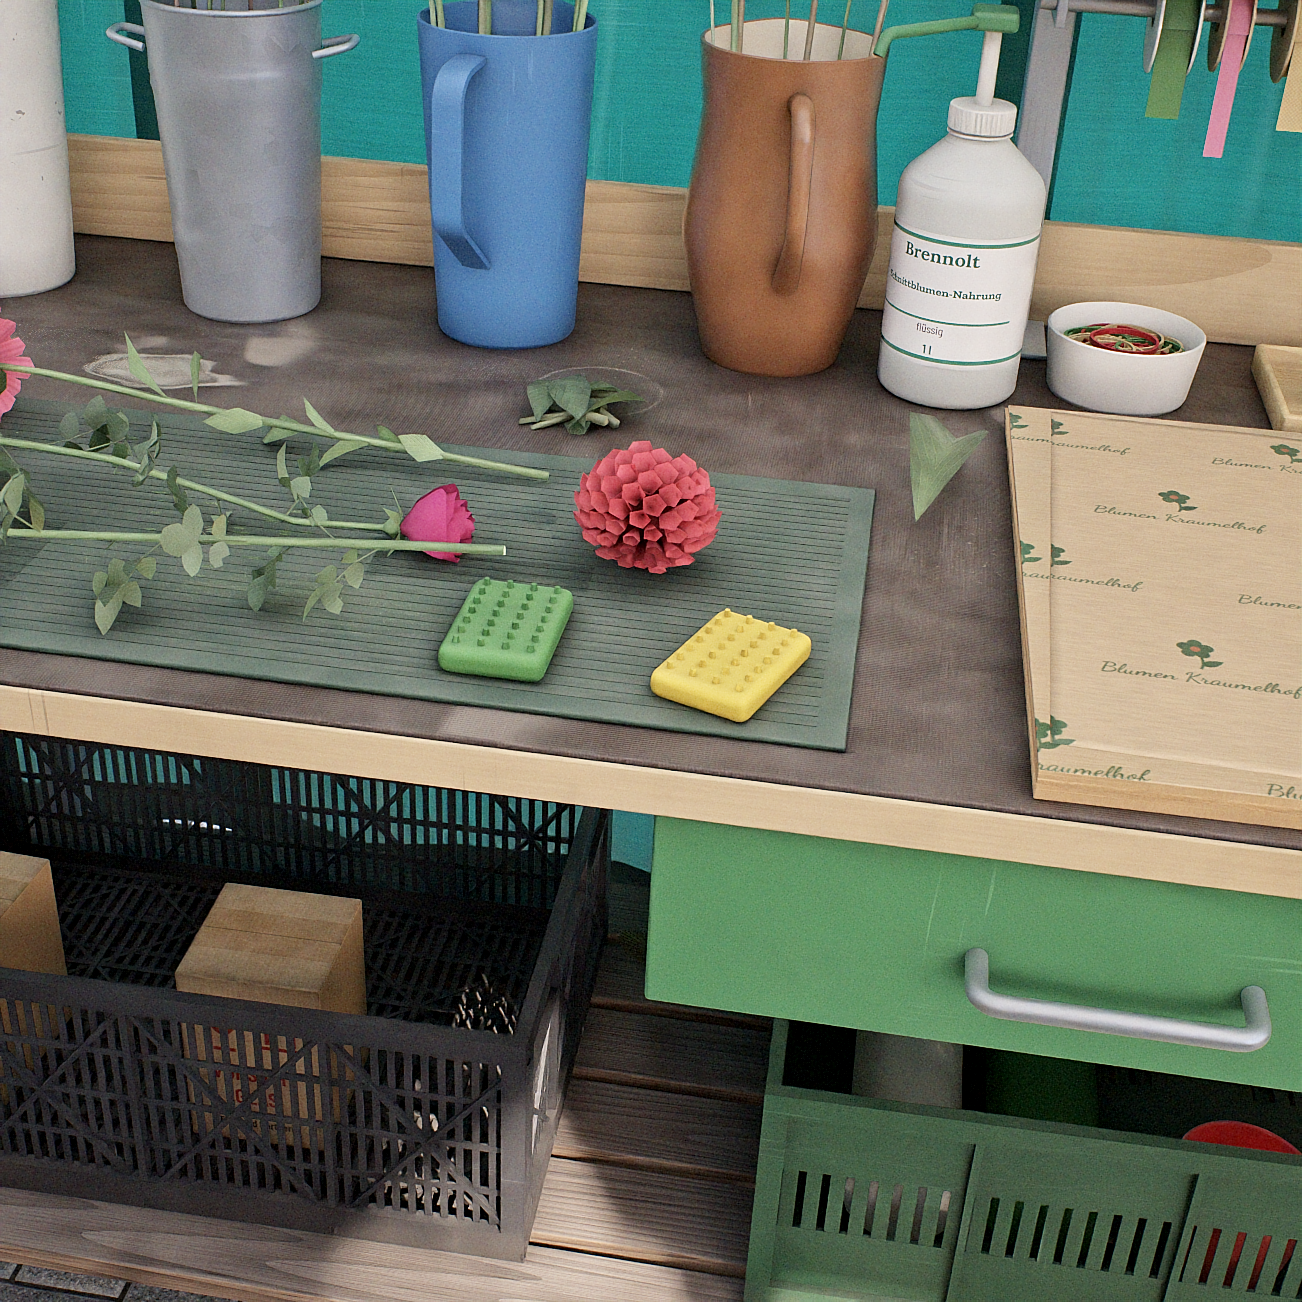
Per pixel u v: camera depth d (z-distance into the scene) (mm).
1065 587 1032
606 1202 1417
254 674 938
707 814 894
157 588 1012
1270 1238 1290
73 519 1081
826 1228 1290
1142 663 960
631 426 1252
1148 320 1368
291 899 1443
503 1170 1315
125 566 959
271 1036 1290
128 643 959
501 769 901
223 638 968
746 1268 1372
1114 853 867
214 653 954
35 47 1341
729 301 1311
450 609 1007
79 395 1256
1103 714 913
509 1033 1566
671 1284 1351
